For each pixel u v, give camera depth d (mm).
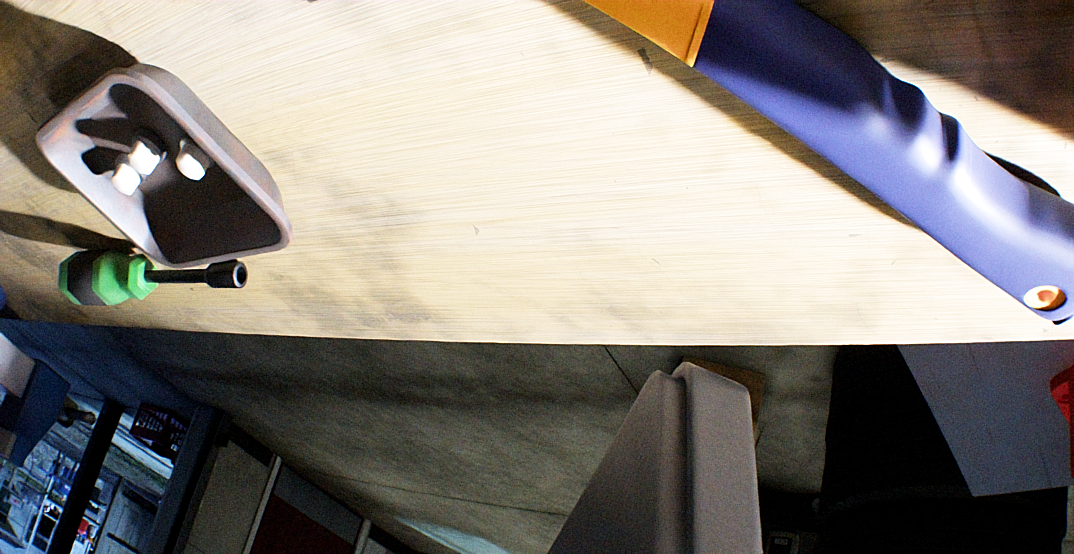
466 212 353
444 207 355
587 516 66
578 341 419
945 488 1565
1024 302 249
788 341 362
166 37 310
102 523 9490
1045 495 1531
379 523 5645
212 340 3545
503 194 335
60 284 507
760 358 2244
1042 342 539
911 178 221
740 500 51
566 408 2905
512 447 3409
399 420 3570
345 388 3453
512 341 441
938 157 216
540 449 3329
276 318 519
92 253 509
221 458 4573
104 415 5601
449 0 256
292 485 5070
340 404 3657
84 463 5409
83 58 339
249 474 4758
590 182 312
